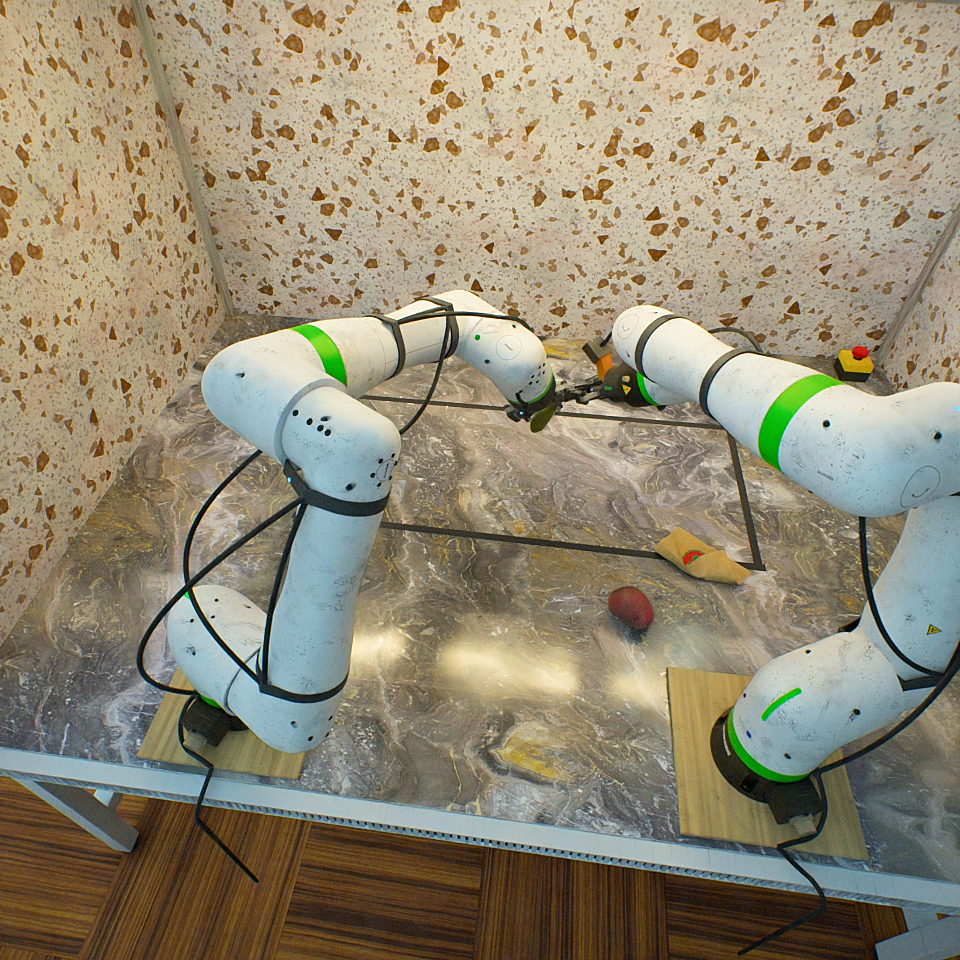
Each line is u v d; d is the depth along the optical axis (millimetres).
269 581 1315
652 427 1632
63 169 1260
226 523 1418
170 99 1553
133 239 1493
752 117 1428
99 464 1449
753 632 1238
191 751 1050
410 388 1736
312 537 768
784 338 1806
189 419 1651
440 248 1746
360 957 1495
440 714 1128
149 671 1182
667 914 1552
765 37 1323
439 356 1077
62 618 1257
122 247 1457
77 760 1077
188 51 1480
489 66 1423
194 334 1796
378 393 1722
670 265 1697
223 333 1909
